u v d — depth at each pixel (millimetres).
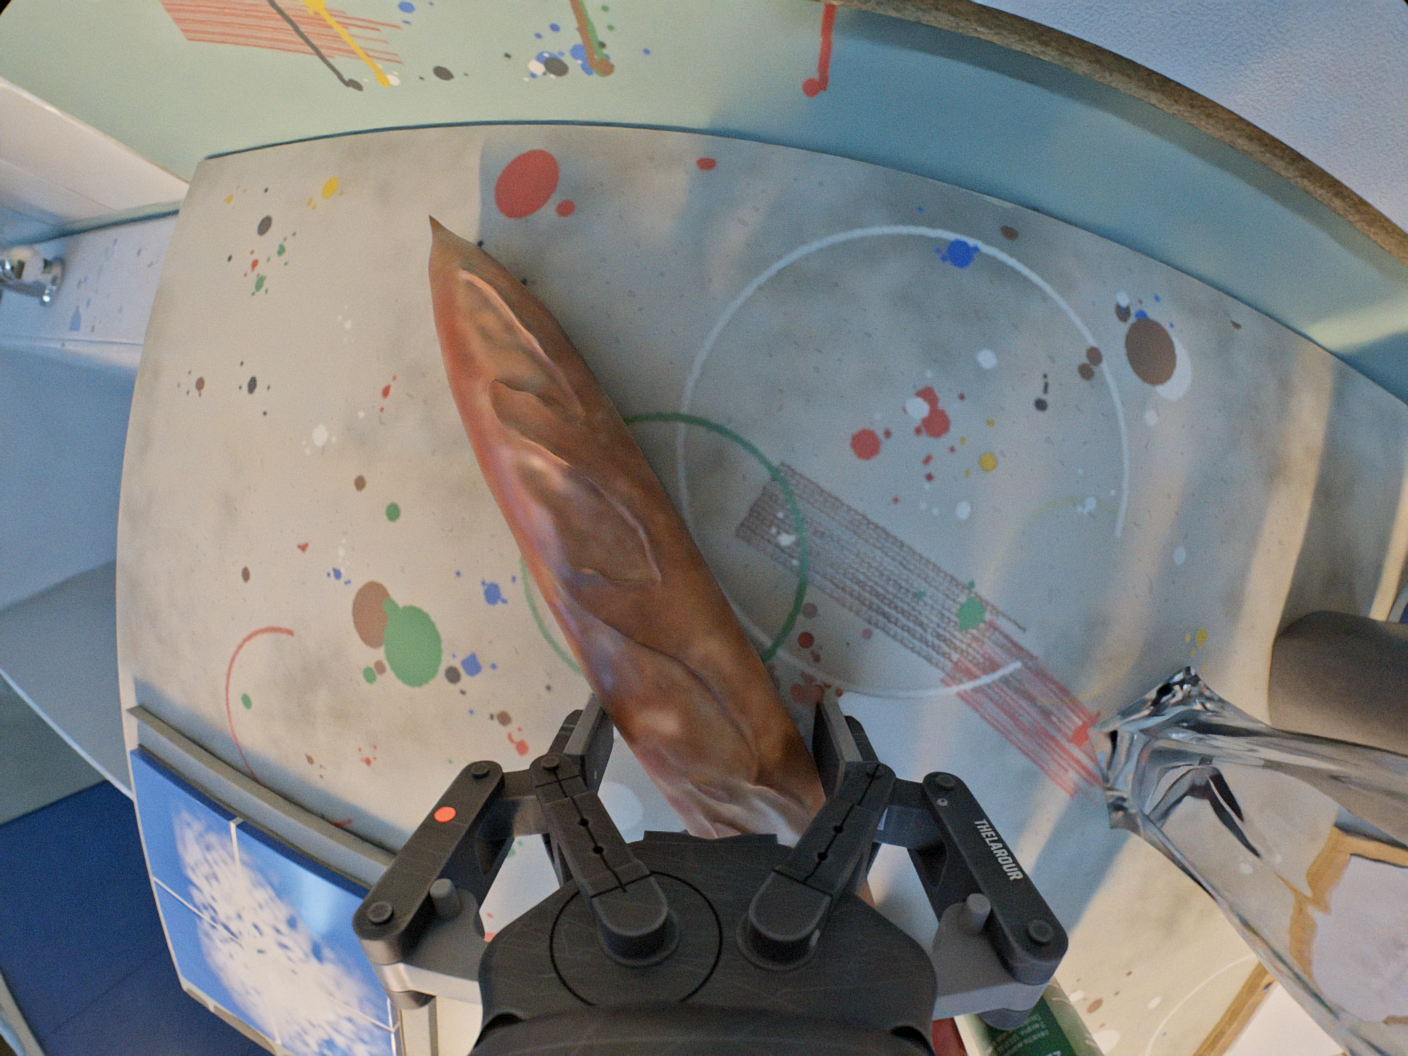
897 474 167
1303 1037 147
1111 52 78
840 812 102
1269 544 154
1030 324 159
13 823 464
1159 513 159
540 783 117
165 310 192
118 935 651
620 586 140
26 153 139
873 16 101
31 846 492
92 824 639
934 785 116
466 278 147
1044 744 167
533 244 173
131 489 200
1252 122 71
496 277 149
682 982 67
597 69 140
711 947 74
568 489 144
